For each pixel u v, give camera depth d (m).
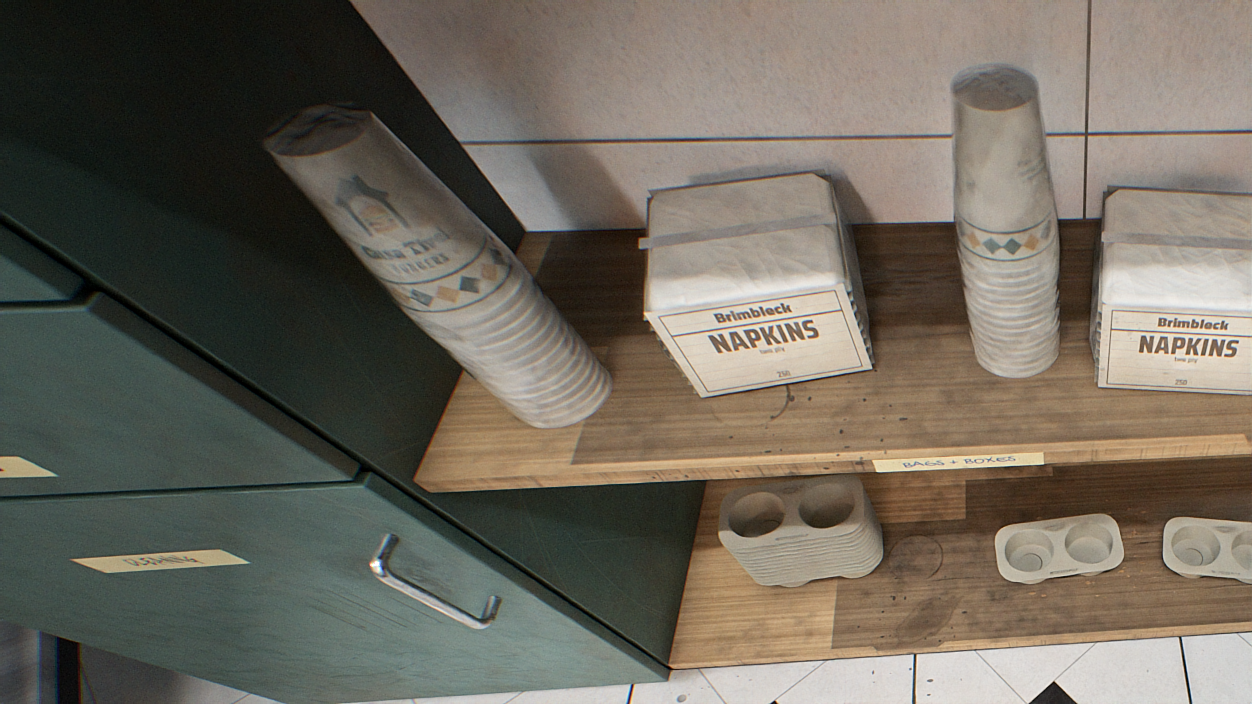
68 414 0.443
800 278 0.553
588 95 0.615
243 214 0.458
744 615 0.974
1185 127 0.684
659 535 0.933
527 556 0.692
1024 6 0.584
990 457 0.606
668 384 0.628
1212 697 1.055
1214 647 1.094
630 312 0.669
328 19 0.524
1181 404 0.637
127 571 0.601
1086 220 0.757
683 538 0.995
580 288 0.682
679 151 0.664
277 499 0.534
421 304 0.486
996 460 0.611
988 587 1.007
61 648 0.857
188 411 0.449
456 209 0.475
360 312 0.534
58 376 0.417
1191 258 0.580
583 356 0.589
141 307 0.403
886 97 0.637
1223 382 0.628
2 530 0.539
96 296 0.385
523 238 0.714
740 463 0.589
